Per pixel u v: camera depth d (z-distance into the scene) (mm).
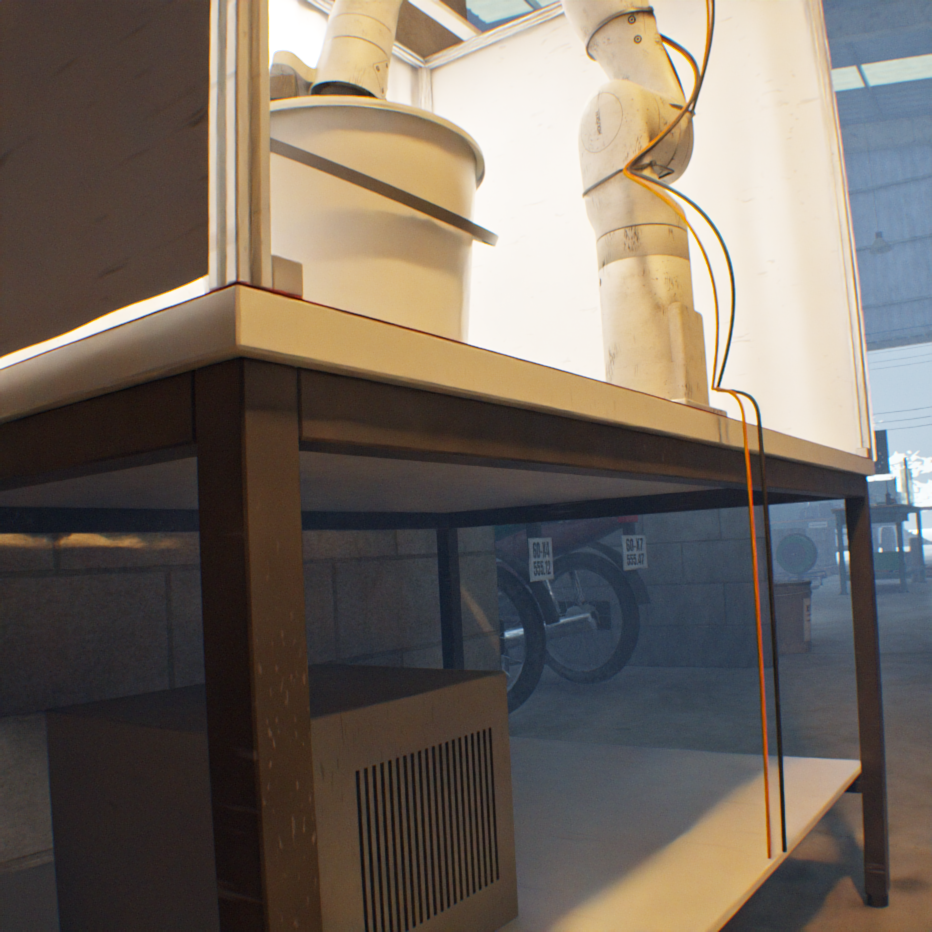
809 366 1494
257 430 378
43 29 451
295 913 370
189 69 366
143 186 382
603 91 854
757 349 1553
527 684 2949
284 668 379
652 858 1032
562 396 579
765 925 1326
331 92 835
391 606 1914
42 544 1258
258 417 379
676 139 860
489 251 1900
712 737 2697
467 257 781
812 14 1473
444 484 1121
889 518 8446
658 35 903
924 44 14253
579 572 4619
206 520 384
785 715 2949
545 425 578
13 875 1039
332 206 688
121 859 693
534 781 1427
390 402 452
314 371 410
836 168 1447
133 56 392
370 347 428
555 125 1804
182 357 382
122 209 390
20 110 459
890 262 17422
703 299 1613
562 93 1795
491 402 529
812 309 1495
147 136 382
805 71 1514
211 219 374
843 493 1263
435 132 729
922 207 17087
